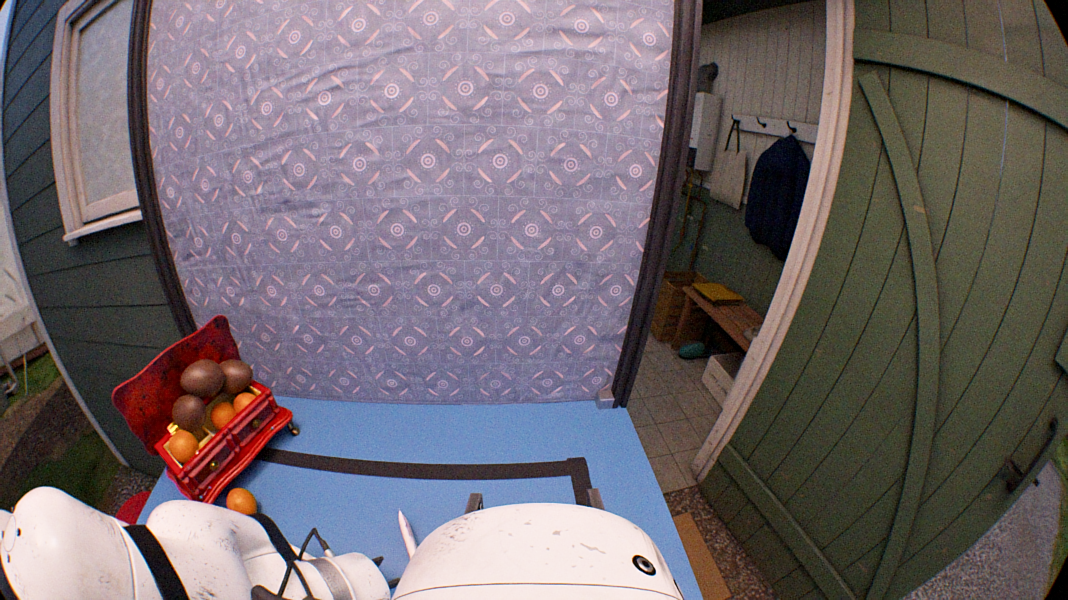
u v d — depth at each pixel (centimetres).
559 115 41.3
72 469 63.3
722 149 200.1
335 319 52.3
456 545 7.0
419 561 6.9
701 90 202.3
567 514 7.9
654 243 48.3
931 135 35.7
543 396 64.7
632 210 48.6
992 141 19.7
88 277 47.8
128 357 62.4
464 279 51.4
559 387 64.0
